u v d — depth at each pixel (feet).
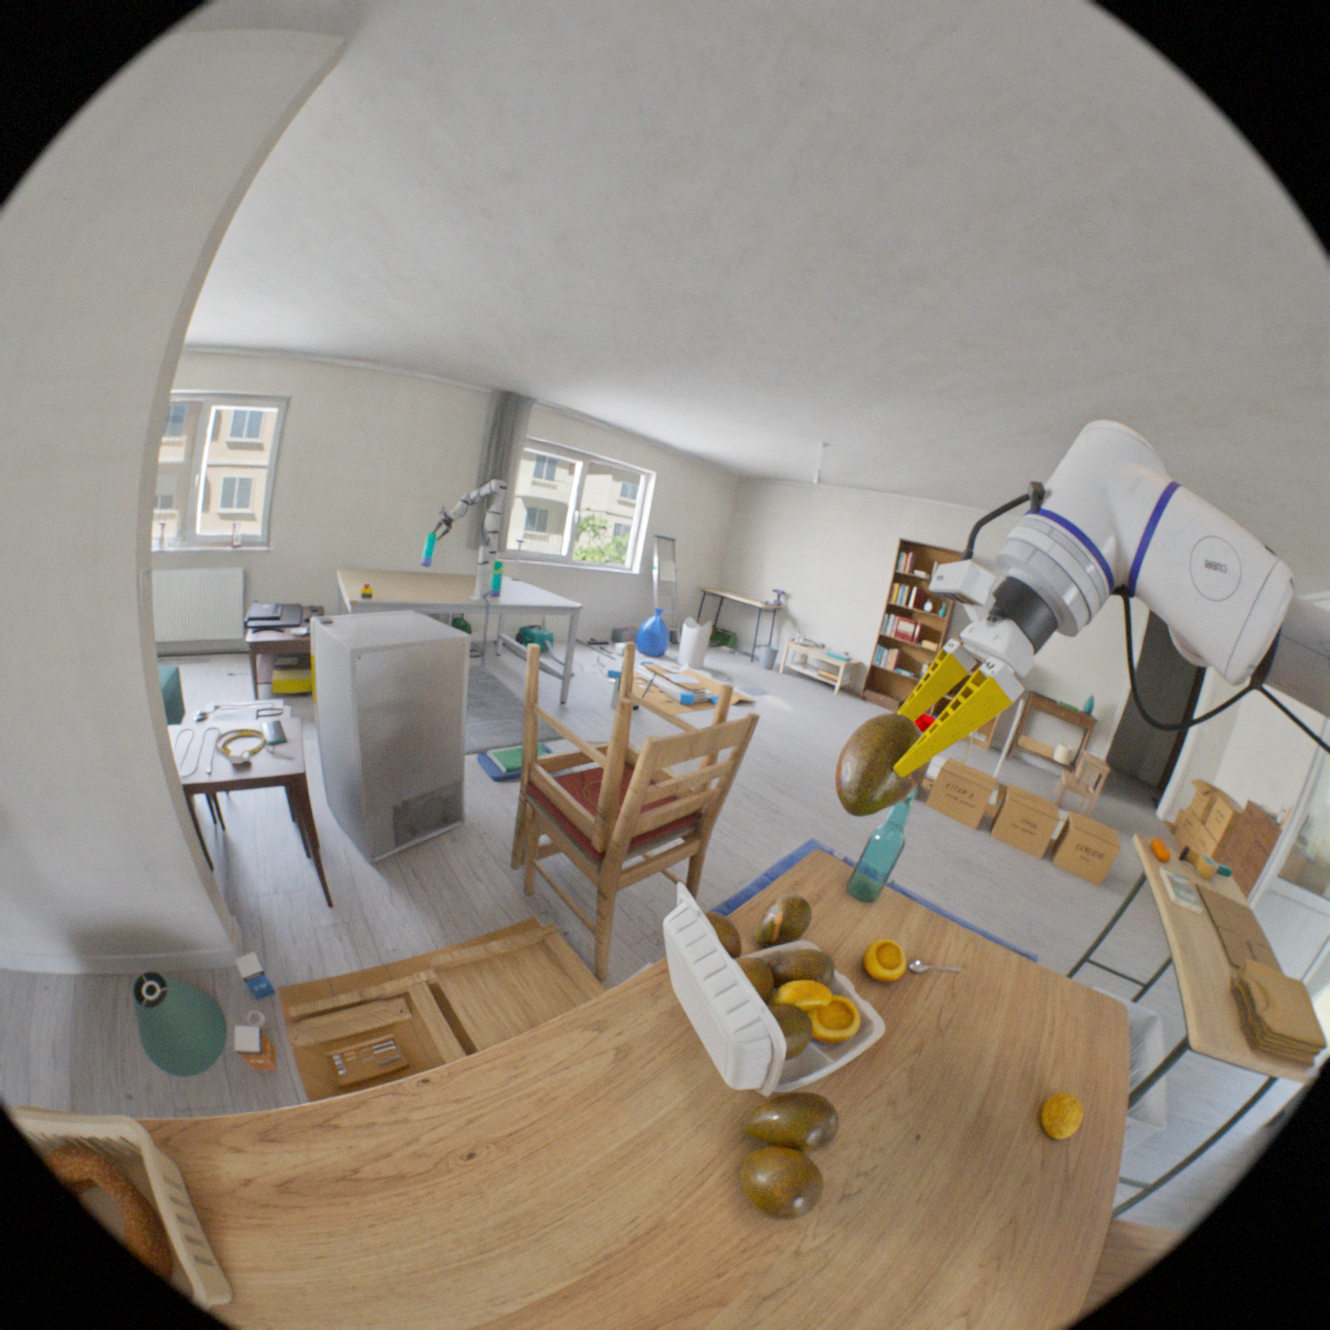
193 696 6.385
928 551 15.179
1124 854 6.316
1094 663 10.543
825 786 9.071
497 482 8.275
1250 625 0.312
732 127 2.132
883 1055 1.225
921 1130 0.823
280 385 8.019
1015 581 0.863
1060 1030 1.075
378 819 4.489
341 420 9.678
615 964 4.084
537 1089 1.028
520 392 12.529
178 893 1.997
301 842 4.369
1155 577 0.559
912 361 5.864
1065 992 1.306
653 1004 1.500
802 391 8.861
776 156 2.422
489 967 3.491
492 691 10.893
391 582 9.222
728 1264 0.424
